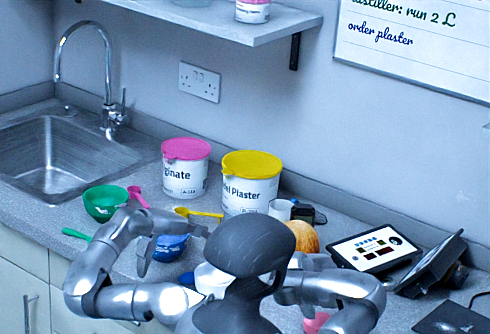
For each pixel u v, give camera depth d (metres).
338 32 2.079
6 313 2.362
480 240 2.033
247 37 1.910
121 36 2.559
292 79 2.222
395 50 2.000
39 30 2.694
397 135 2.082
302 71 2.195
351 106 2.137
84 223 2.109
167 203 2.229
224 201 2.204
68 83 2.777
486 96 1.897
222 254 1.294
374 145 2.132
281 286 1.376
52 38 2.747
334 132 2.194
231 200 2.176
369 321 1.401
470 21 1.865
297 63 2.194
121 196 2.149
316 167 2.265
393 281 1.943
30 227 2.087
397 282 1.970
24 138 2.648
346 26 2.060
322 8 2.099
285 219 2.075
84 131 2.611
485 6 1.834
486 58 1.870
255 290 1.394
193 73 2.417
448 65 1.930
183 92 2.475
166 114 2.546
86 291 1.532
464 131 1.970
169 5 2.084
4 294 2.337
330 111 2.181
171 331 1.945
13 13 2.593
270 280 1.525
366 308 1.410
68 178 2.681
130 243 2.040
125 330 2.051
